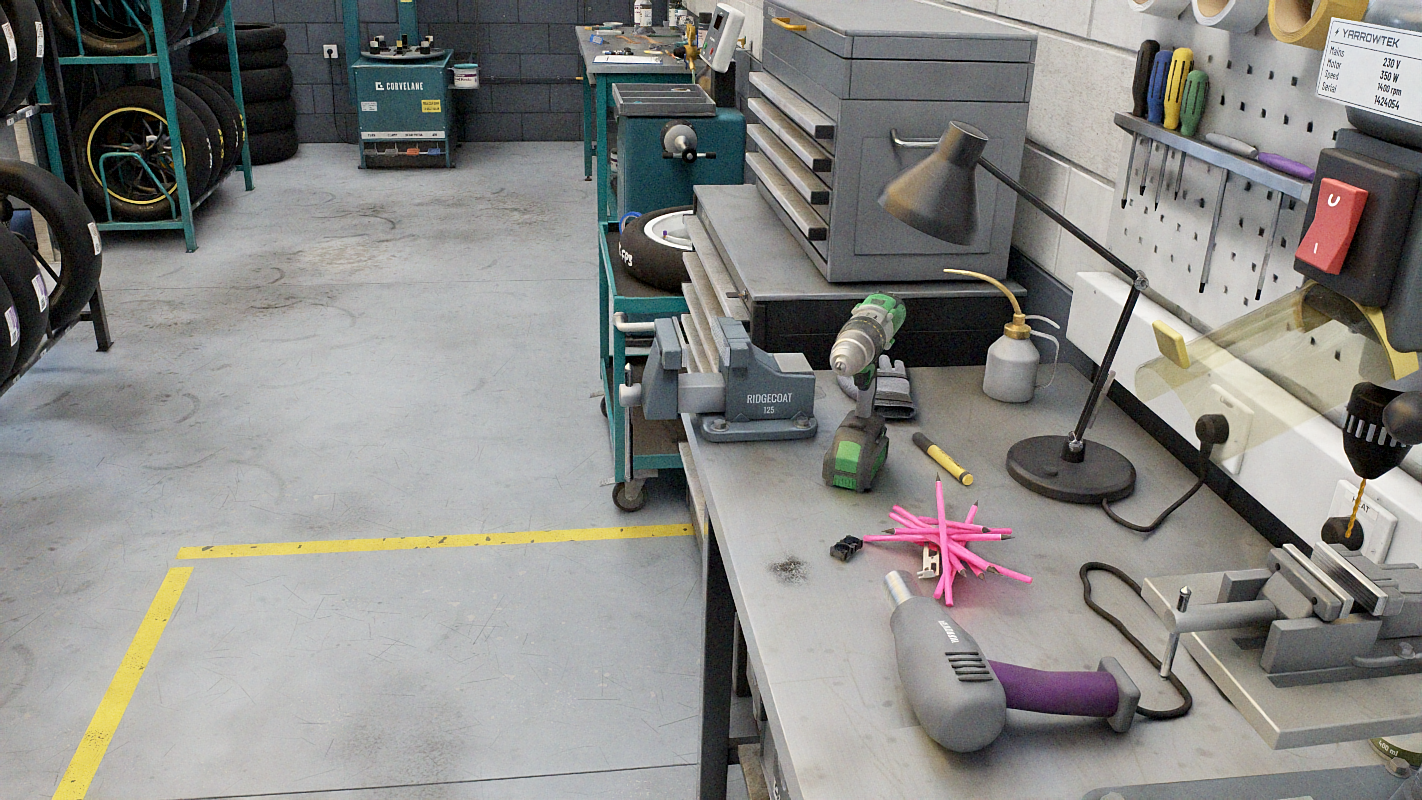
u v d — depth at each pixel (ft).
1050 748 3.247
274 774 7.055
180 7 16.055
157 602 8.710
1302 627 2.262
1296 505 3.993
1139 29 5.315
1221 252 4.628
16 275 10.747
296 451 11.163
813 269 6.440
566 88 25.177
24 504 10.006
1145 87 5.007
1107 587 4.041
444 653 8.277
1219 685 2.334
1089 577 4.099
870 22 6.020
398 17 24.002
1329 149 2.039
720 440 5.021
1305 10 3.920
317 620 8.588
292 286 15.792
